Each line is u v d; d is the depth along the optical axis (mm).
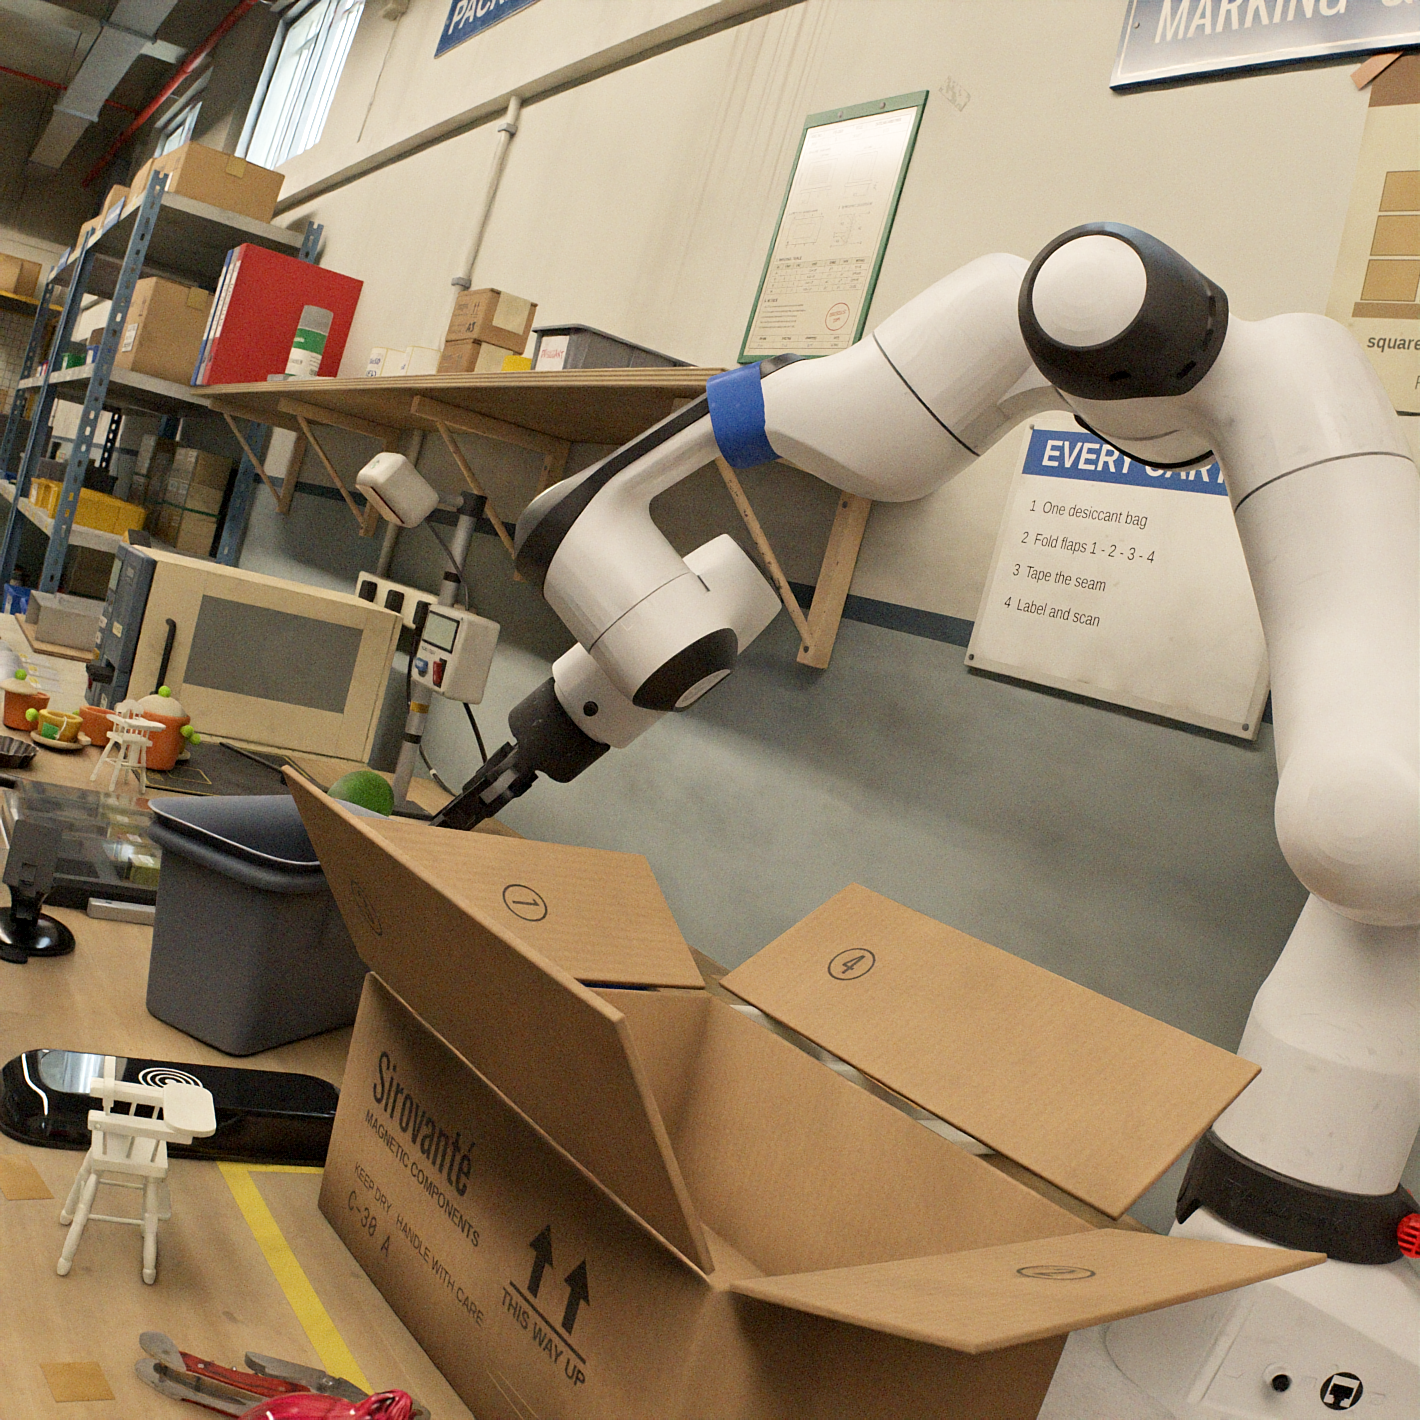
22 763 1390
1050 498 1199
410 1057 623
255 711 2057
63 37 6860
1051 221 1266
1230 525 1039
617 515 977
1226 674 1020
